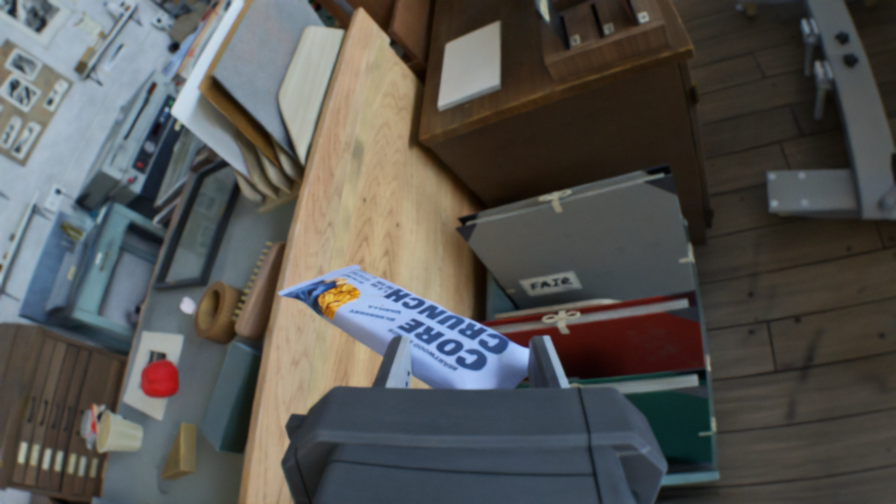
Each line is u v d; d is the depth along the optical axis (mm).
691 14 1514
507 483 103
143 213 2391
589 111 791
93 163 2374
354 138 790
